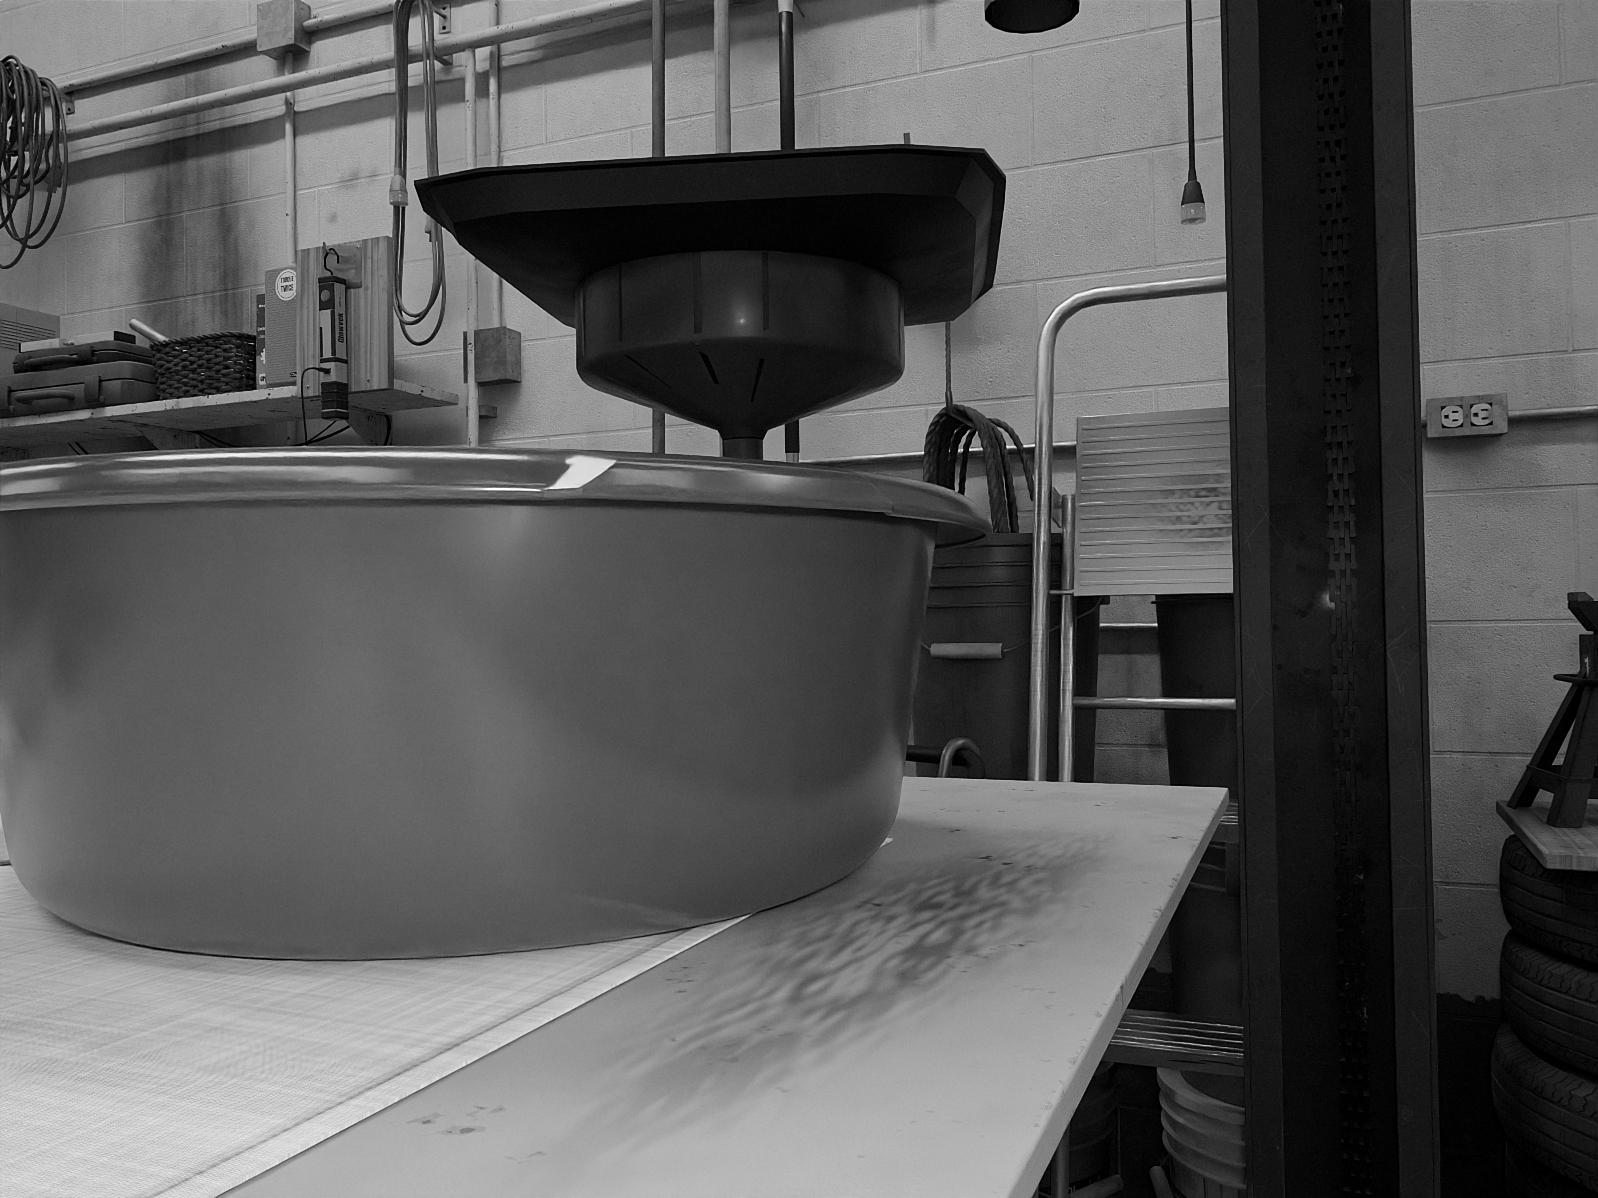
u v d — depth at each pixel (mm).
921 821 600
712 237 1241
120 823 343
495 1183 217
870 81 2283
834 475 346
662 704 350
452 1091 260
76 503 305
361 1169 223
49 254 3102
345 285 2397
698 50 2419
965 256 1369
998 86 2192
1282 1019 1311
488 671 330
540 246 1276
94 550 332
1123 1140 2087
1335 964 1293
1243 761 1218
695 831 361
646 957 356
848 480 349
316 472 300
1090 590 1642
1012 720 1728
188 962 358
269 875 333
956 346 2215
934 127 2236
